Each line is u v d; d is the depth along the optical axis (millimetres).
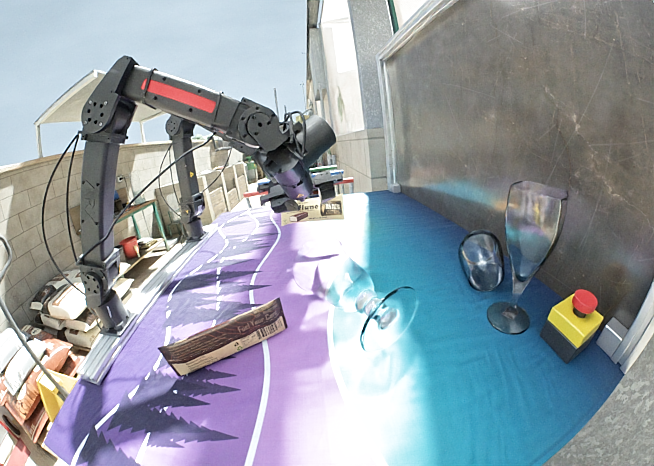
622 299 135
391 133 996
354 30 865
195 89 252
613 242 160
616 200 149
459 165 569
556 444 85
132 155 2919
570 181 235
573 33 120
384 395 217
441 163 662
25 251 947
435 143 671
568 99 192
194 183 655
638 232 112
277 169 338
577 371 143
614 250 158
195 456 144
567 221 254
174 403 205
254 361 281
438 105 595
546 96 235
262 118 293
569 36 131
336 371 258
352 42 1274
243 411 207
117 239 2535
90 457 85
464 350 249
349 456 155
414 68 662
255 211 1028
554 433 98
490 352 232
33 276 1020
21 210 906
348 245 593
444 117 583
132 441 136
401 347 279
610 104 117
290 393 232
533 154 308
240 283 475
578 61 140
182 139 579
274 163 349
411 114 786
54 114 1131
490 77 355
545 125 260
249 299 419
